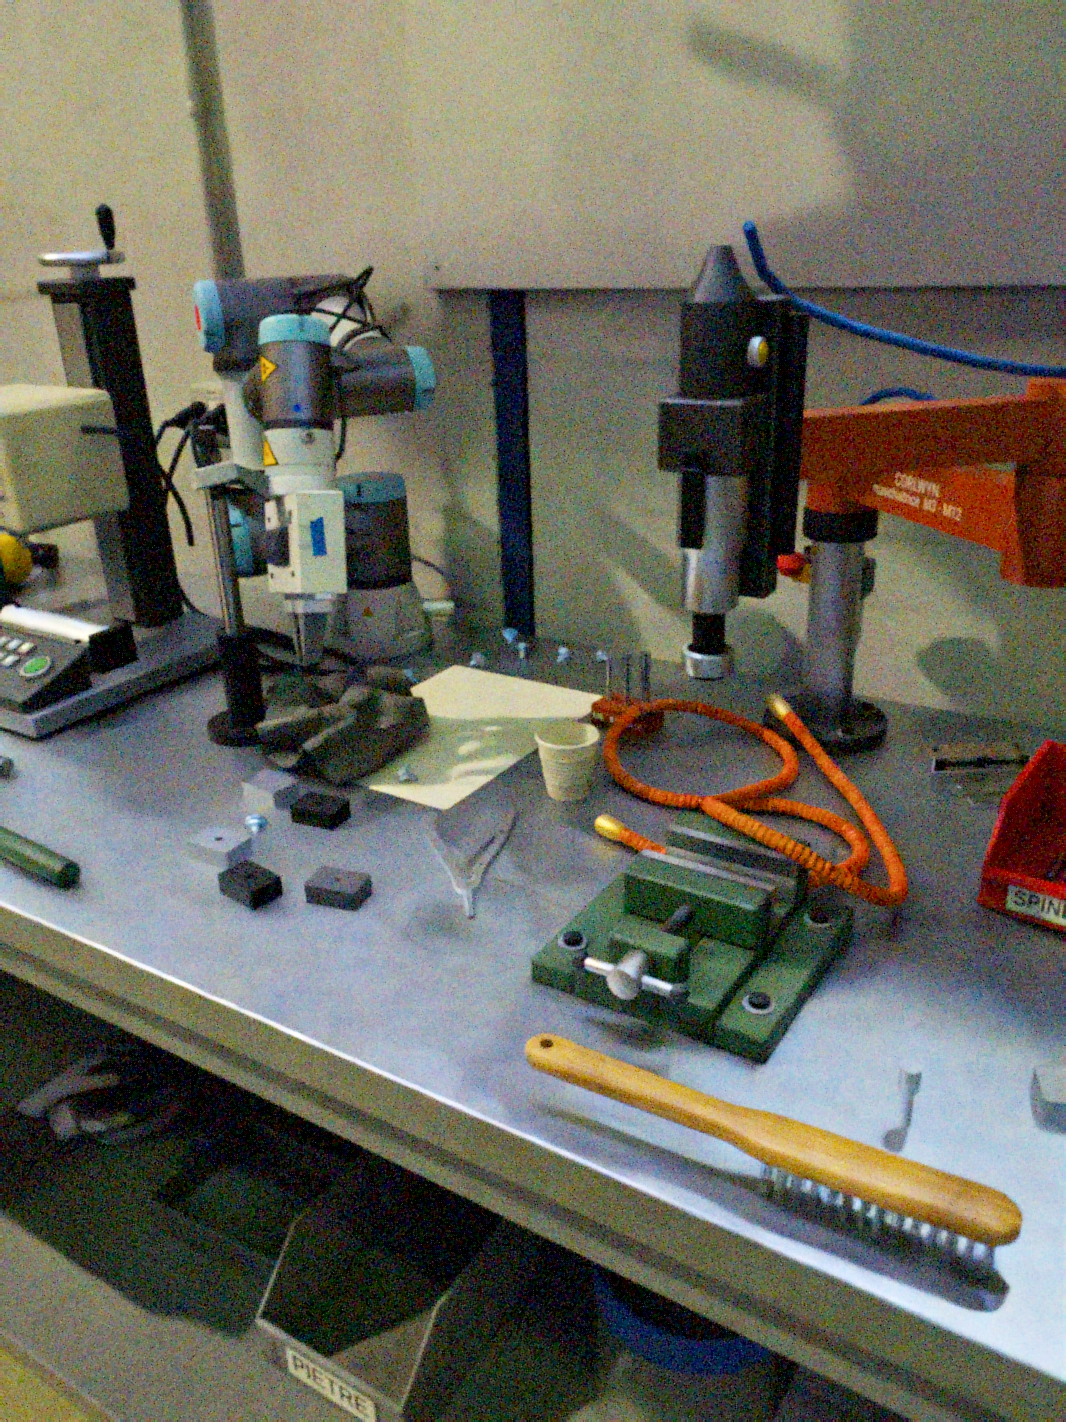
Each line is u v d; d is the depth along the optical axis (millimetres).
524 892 882
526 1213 704
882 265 1057
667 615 1334
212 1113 1663
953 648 1165
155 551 1397
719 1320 642
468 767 1088
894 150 1019
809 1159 577
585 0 1121
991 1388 525
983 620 1139
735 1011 713
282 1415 1235
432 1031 733
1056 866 860
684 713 1192
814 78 1034
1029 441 769
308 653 1031
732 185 1106
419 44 1233
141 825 1006
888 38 992
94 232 1627
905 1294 544
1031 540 797
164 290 1592
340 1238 1368
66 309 1274
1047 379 783
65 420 1206
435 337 1375
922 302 1067
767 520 737
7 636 1277
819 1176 573
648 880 779
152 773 1103
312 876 884
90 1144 1615
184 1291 1385
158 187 1531
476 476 1413
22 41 1573
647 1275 663
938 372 1081
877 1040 711
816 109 1042
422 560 1508
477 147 1238
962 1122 645
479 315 1331
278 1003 766
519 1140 648
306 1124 1636
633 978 694
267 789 1026
